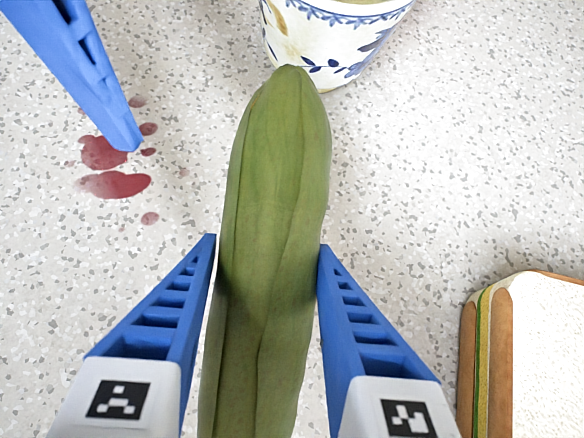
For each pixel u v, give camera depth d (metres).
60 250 0.243
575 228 0.289
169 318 0.120
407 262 0.267
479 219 0.282
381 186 0.281
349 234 0.268
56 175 0.257
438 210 0.281
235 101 0.288
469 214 0.282
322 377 0.239
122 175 0.261
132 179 0.261
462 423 0.231
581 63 0.336
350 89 0.302
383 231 0.271
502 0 0.346
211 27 0.304
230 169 0.162
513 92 0.319
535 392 0.205
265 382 0.156
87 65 0.109
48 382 0.222
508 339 0.212
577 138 0.313
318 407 0.234
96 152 0.264
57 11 0.102
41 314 0.232
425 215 0.278
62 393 0.221
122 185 0.259
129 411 0.089
